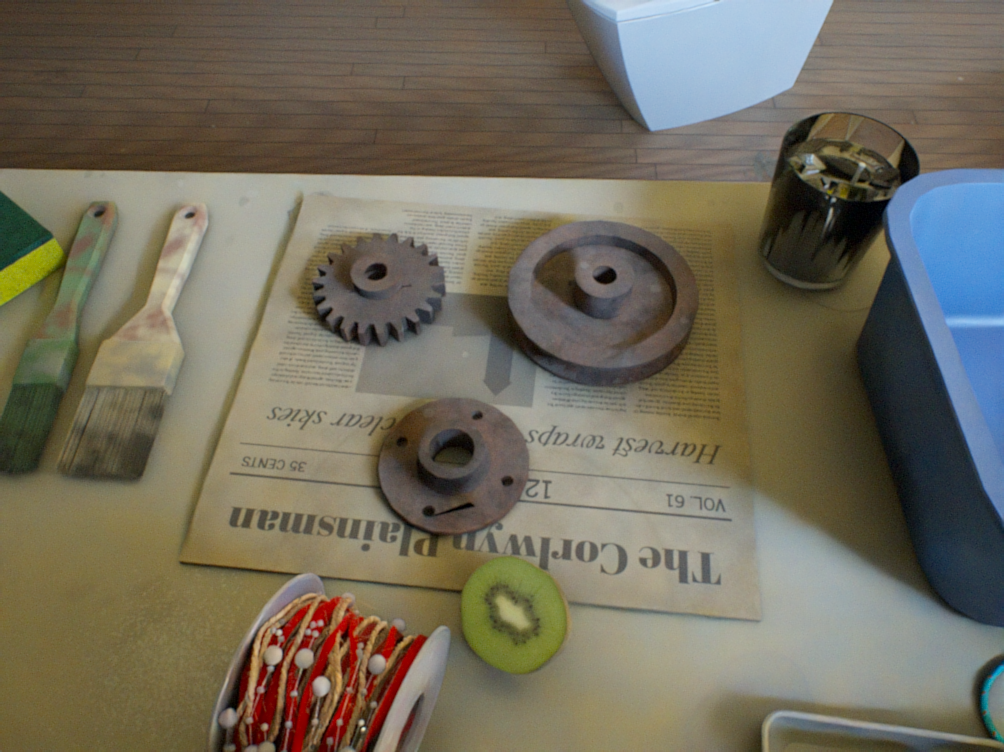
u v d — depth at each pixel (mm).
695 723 388
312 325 522
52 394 486
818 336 519
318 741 315
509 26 2307
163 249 551
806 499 454
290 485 457
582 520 444
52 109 2114
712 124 2054
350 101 2121
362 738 314
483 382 496
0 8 2384
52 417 484
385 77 2177
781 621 415
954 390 359
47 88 2164
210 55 2242
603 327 500
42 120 2089
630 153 1994
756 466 466
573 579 425
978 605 393
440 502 444
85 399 485
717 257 552
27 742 386
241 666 326
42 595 427
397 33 2292
